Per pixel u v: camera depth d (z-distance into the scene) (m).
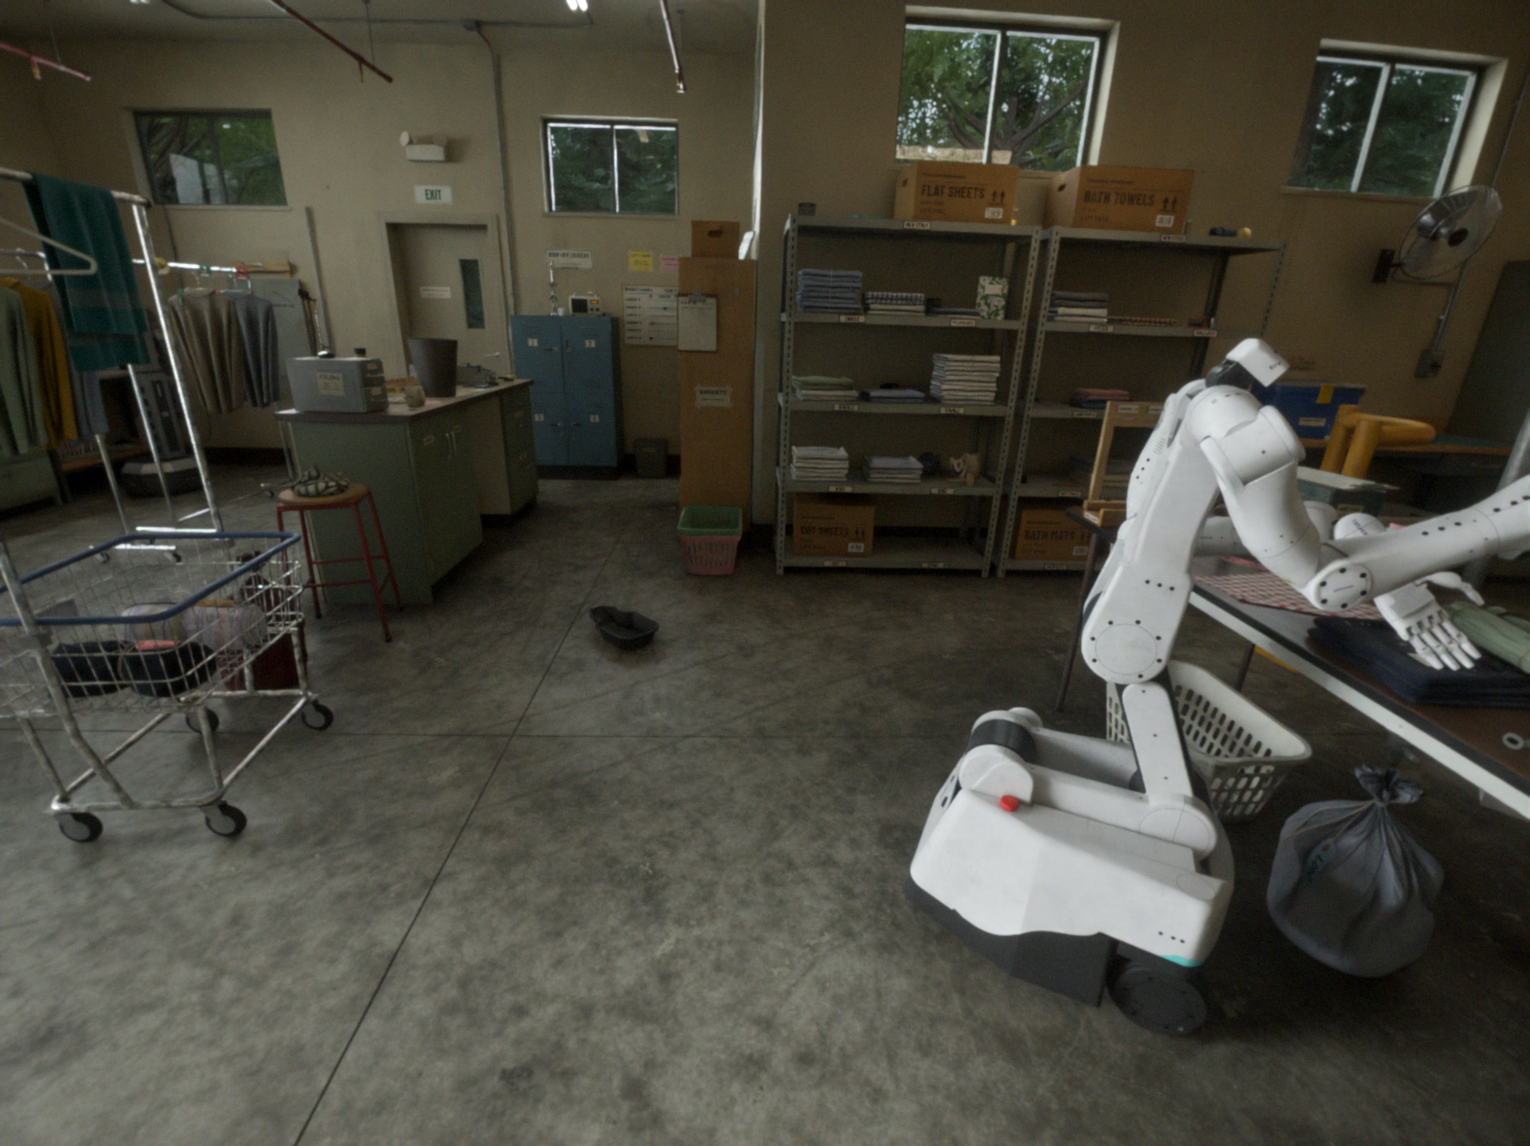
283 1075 1.212
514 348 5.344
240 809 1.869
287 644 2.452
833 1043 1.311
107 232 1.603
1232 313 3.785
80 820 1.688
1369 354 3.896
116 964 1.402
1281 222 3.618
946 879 1.497
